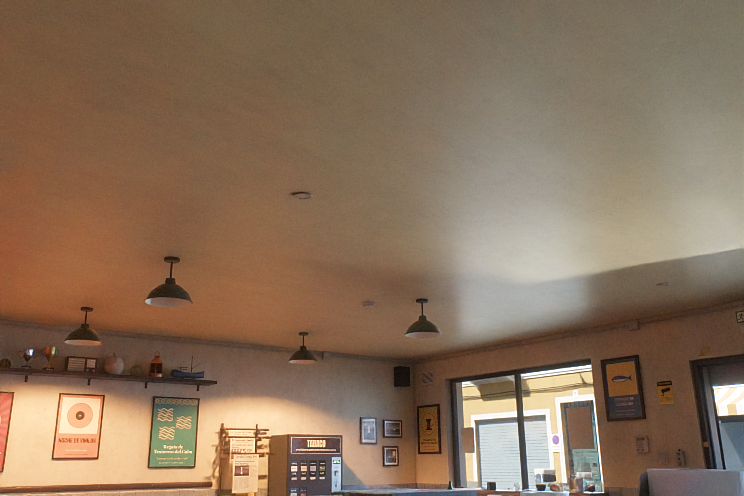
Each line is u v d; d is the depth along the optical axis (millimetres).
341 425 8628
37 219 4014
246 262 4898
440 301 6126
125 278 5275
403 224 4160
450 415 8918
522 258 4873
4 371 6412
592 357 7313
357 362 8995
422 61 2485
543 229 4276
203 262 4887
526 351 8021
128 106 2774
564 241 4511
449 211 3955
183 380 7362
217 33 2314
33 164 3292
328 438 7957
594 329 7351
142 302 6042
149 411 7286
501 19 2257
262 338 7793
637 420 6795
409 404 9334
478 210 3945
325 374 8666
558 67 2533
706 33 2345
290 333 7520
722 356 6272
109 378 7002
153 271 5096
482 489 8074
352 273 5206
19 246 4494
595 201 3829
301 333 7453
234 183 3534
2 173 3388
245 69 2524
